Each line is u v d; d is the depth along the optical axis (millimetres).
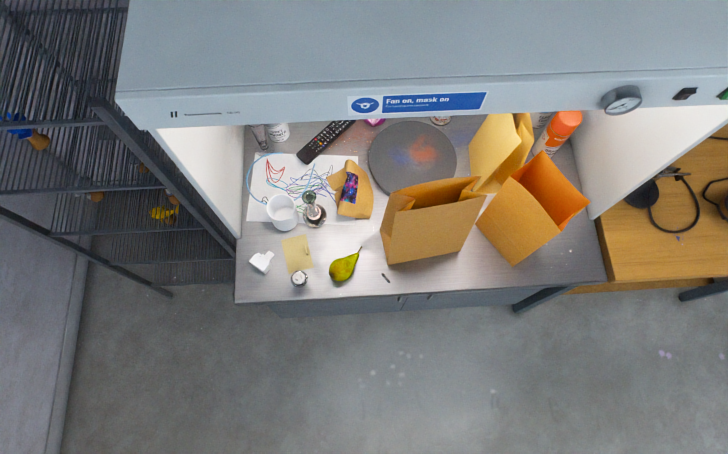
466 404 1970
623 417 1962
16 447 1655
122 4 1230
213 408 1946
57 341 1909
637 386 2006
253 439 1907
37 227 1210
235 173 1243
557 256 1270
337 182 1328
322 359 2023
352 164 1273
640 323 2101
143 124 689
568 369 2026
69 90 1553
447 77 653
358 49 666
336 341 2051
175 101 641
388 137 1354
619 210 1321
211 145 1032
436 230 1090
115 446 1888
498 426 1941
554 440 1926
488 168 1212
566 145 1392
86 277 2128
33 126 755
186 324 2064
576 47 675
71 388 1962
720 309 2130
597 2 706
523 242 1124
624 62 667
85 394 1954
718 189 1350
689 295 2069
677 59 671
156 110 658
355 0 698
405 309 1911
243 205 1305
